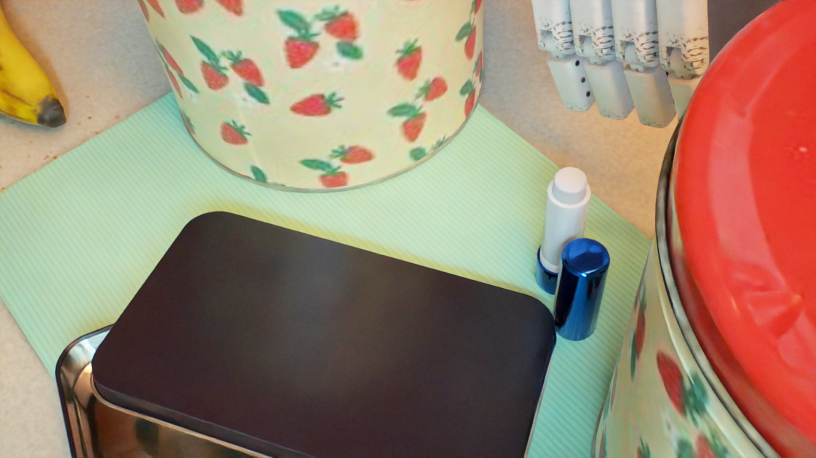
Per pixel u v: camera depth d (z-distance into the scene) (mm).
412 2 345
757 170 191
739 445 178
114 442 352
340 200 415
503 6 492
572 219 332
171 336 342
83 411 361
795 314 170
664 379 209
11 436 362
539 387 333
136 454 348
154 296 356
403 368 336
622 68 357
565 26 356
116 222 418
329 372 333
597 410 344
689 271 178
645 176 415
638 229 398
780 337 164
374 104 377
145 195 426
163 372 330
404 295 362
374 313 354
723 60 204
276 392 326
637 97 350
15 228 420
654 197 407
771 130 197
